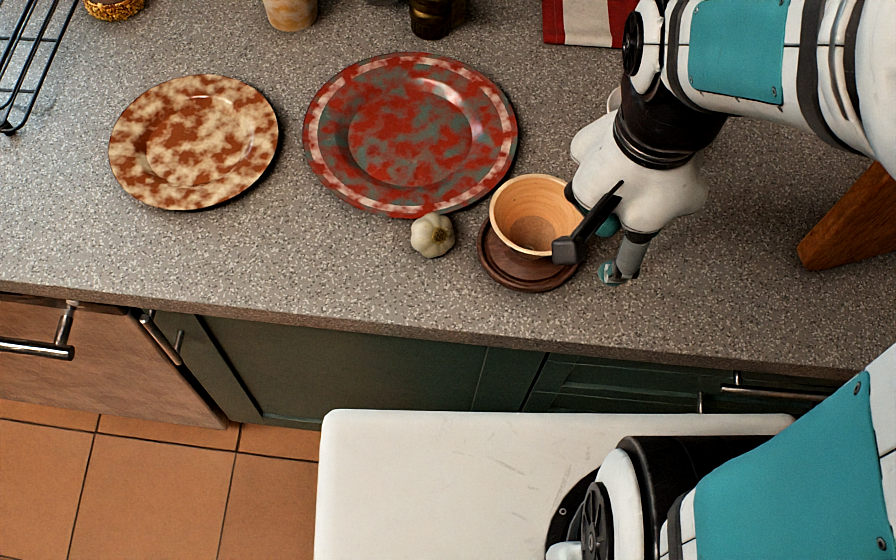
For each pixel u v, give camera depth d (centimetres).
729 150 102.1
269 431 176.4
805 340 92.2
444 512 54.9
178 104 99.8
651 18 47.1
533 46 107.1
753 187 100.1
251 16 107.2
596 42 106.6
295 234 94.5
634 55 48.5
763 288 94.6
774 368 92.8
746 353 91.3
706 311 93.1
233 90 100.2
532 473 56.3
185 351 121.7
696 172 61.4
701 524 32.5
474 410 135.6
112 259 92.2
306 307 91.0
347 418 57.3
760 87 32.6
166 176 96.2
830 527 23.9
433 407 139.4
